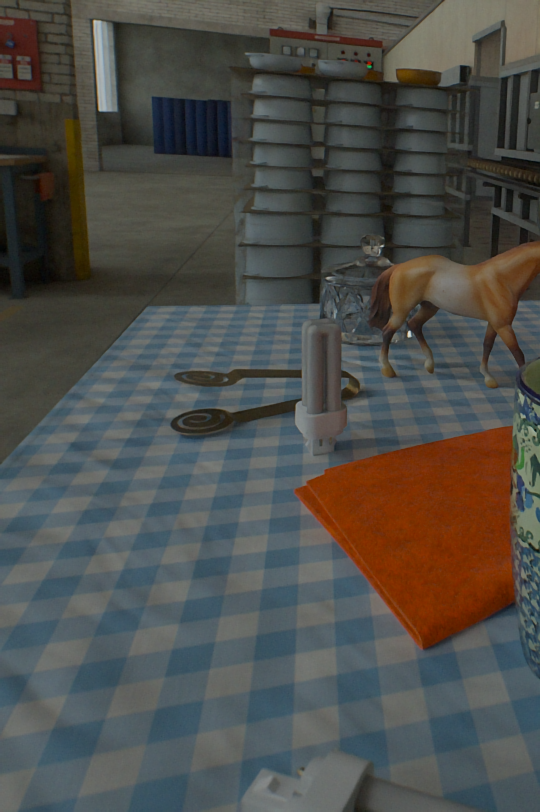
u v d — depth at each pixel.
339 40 4.787
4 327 3.495
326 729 0.272
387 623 0.333
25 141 4.301
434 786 0.252
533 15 4.906
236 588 0.351
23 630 0.313
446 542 0.387
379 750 0.265
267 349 0.723
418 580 0.352
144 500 0.425
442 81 7.580
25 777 0.245
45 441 0.491
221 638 0.316
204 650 0.308
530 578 0.284
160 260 5.364
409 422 0.565
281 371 0.573
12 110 4.206
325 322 0.490
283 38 4.669
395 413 0.581
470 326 0.863
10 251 3.968
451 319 0.890
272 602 0.342
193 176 13.246
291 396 0.602
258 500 0.433
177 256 5.562
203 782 0.247
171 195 9.817
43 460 0.464
